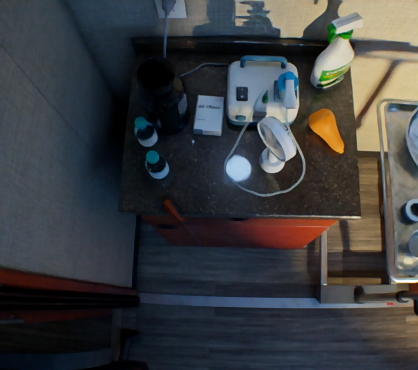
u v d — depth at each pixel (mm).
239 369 1767
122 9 1001
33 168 868
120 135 1565
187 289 1862
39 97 878
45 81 902
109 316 1836
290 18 1023
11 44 732
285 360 1772
